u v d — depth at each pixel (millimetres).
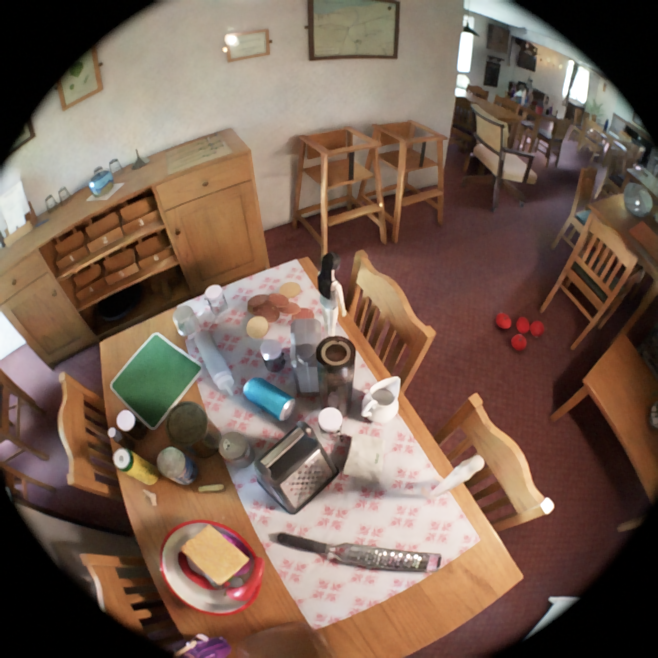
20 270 1114
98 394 1599
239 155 1451
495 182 2679
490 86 4624
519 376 1690
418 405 1611
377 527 644
